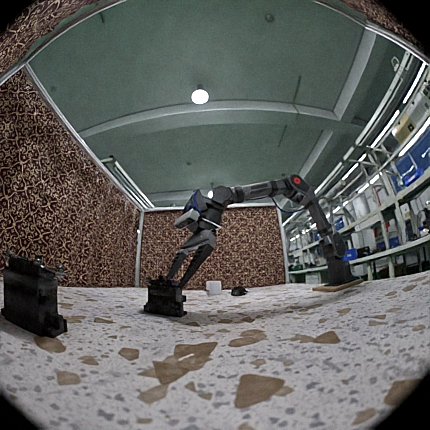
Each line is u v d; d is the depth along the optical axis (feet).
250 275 3.666
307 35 3.378
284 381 0.228
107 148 10.571
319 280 6.513
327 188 6.800
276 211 4.187
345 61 3.838
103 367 0.265
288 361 0.323
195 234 1.577
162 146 11.112
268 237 3.939
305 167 12.555
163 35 4.078
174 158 12.443
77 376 0.177
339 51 3.471
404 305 0.276
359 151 9.953
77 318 0.609
